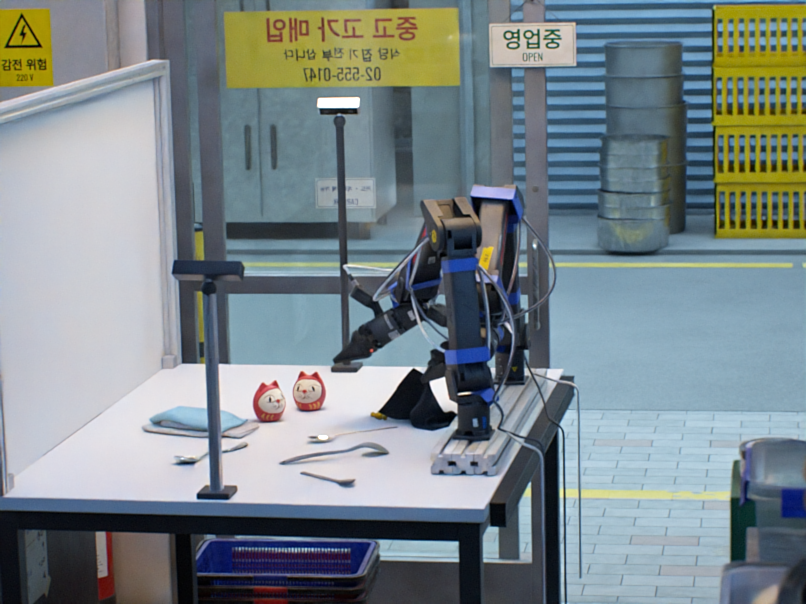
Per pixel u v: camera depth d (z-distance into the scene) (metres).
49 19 6.013
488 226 4.576
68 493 4.192
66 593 5.181
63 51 6.023
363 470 4.301
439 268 4.526
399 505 4.055
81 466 4.384
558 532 5.158
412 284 4.546
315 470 4.310
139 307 5.078
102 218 4.820
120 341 4.947
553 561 5.170
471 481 4.203
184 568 5.335
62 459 4.442
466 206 4.405
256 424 4.662
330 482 4.222
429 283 4.541
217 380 4.109
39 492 4.204
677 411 8.553
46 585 5.034
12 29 6.033
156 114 5.174
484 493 4.119
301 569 5.955
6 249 4.270
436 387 4.984
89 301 4.742
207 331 4.090
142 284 5.098
